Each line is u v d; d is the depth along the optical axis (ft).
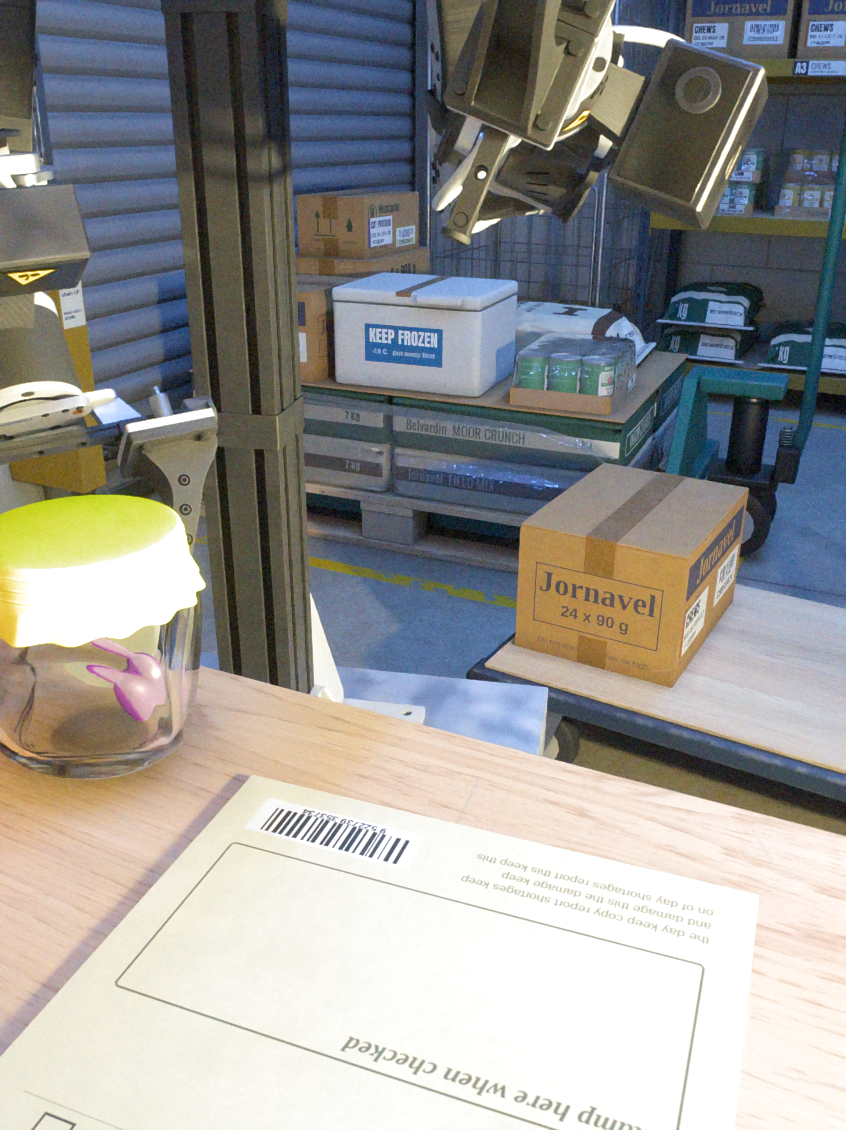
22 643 1.237
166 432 1.556
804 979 1.084
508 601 7.491
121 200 8.606
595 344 7.873
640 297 12.700
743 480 8.016
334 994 1.058
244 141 2.128
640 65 12.280
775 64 11.108
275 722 1.547
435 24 2.077
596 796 1.382
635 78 1.447
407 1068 0.975
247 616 2.564
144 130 8.697
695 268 14.246
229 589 2.575
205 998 1.051
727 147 1.416
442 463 7.916
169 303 9.528
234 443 2.373
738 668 5.287
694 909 1.176
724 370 8.085
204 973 1.082
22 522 1.360
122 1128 0.911
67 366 1.548
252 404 2.357
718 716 4.857
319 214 9.084
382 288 7.792
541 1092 0.951
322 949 1.116
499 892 1.202
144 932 1.137
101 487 9.051
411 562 8.143
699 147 1.426
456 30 2.035
